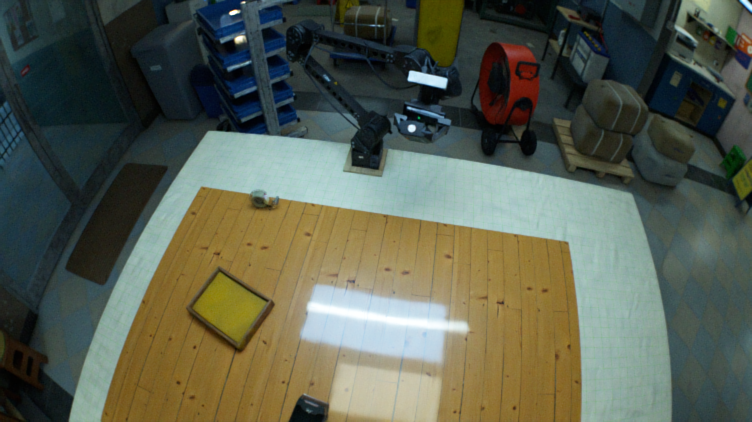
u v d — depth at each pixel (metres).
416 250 0.991
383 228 1.038
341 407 0.717
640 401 0.658
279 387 0.740
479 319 0.857
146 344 0.772
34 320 1.458
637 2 1.823
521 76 2.052
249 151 1.251
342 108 2.819
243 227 1.031
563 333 0.819
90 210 2.112
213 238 1.002
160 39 2.065
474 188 1.148
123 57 2.168
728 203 2.288
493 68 2.281
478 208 1.094
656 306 0.844
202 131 2.654
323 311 0.871
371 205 1.095
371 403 0.724
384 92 2.983
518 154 2.514
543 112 2.908
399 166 1.205
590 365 0.755
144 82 2.538
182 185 1.143
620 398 0.678
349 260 0.968
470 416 0.698
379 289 0.913
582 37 2.711
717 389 1.174
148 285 0.887
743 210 2.232
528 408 0.699
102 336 0.767
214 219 1.047
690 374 1.323
